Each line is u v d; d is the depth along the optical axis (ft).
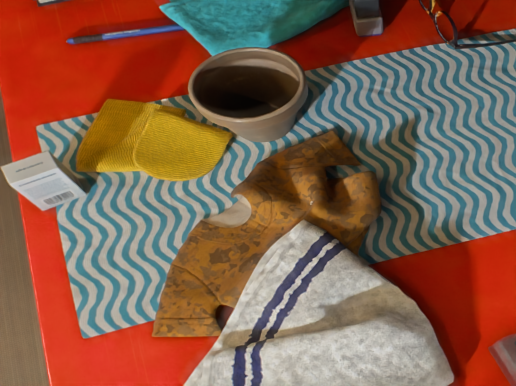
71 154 2.862
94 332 2.502
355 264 2.500
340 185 2.742
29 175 2.524
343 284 2.467
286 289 2.475
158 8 3.255
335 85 3.046
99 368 2.445
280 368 2.355
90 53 3.121
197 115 2.961
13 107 2.974
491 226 2.730
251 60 2.783
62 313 2.540
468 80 3.072
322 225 2.601
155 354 2.472
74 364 2.451
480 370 2.460
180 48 3.141
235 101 2.897
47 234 2.691
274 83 2.866
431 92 3.038
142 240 2.679
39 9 3.242
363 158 2.868
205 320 2.493
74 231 2.693
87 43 3.148
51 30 3.182
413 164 2.859
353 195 2.683
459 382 2.439
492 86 3.058
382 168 2.847
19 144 2.885
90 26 3.196
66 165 2.836
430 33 3.204
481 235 2.710
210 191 2.782
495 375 2.453
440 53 3.143
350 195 2.693
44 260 2.638
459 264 2.654
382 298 2.516
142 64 3.095
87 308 2.545
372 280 2.494
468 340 2.512
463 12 3.268
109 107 2.965
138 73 3.070
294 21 3.119
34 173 2.529
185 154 2.825
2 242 5.780
